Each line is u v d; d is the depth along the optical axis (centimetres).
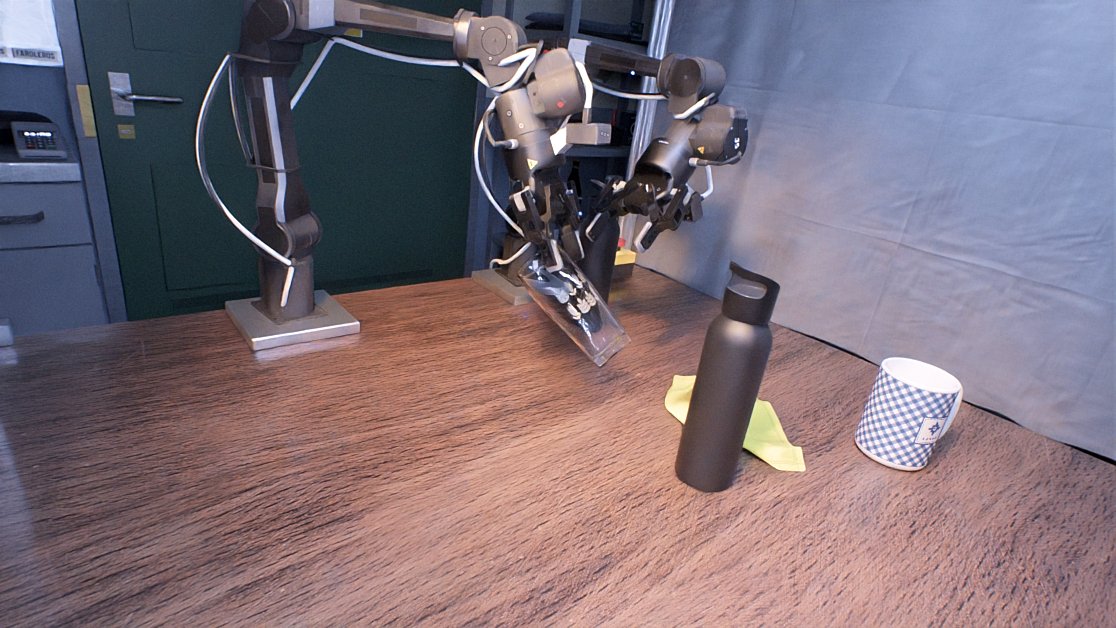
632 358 94.5
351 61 180.8
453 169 217.6
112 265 160.9
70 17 138.0
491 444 68.4
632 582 52.1
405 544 52.9
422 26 70.9
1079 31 78.9
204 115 72.6
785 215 113.9
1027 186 85.7
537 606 48.5
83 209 128.5
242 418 67.2
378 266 212.0
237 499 55.5
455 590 49.0
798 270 112.6
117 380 71.2
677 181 81.3
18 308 127.6
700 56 122.3
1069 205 81.7
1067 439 86.0
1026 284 86.7
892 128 97.4
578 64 72.0
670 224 77.4
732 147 79.9
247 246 181.1
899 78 95.4
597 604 49.5
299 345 84.9
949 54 90.3
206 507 54.2
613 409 79.1
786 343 108.5
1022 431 87.8
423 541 53.5
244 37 73.6
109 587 45.4
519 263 113.9
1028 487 74.0
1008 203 87.7
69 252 129.7
